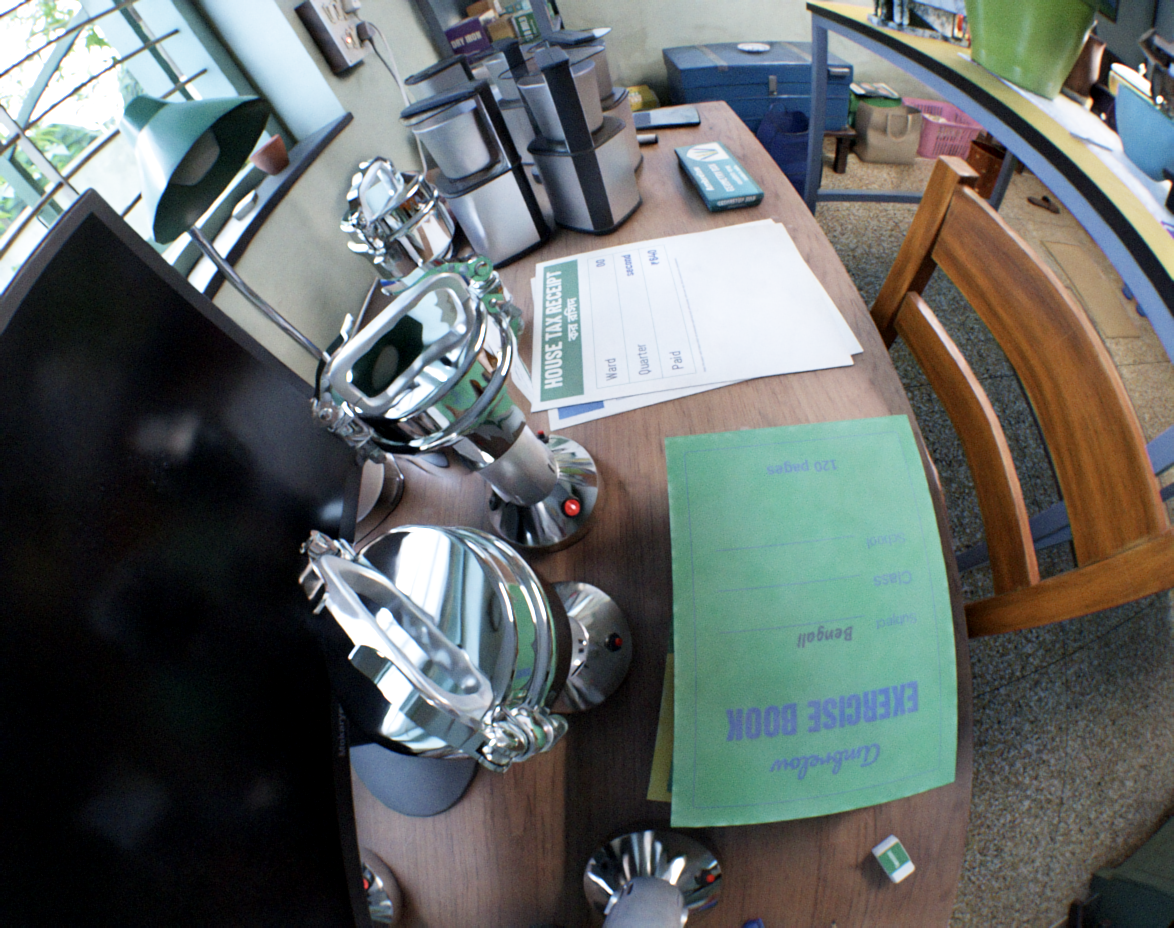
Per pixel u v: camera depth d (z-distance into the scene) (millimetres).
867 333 329
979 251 230
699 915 156
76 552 89
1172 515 434
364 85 593
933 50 358
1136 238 131
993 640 663
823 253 382
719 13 1214
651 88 1634
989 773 508
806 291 364
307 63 444
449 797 250
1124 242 152
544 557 327
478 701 102
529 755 97
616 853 193
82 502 96
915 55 377
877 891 138
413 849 238
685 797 174
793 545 218
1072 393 165
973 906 304
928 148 1357
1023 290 195
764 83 1166
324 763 184
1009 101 252
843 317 343
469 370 162
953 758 132
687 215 458
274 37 377
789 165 1260
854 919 131
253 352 208
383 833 248
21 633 54
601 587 305
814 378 327
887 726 157
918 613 178
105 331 111
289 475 227
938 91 382
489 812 245
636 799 229
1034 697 539
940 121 1275
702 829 207
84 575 90
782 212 423
